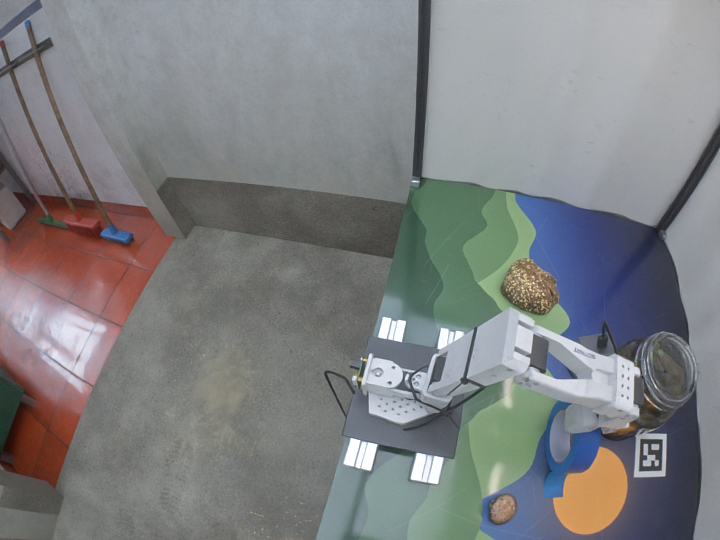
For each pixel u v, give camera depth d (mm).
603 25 397
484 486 434
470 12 468
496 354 262
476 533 394
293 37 827
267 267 1578
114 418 1185
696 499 332
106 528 907
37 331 1444
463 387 314
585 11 389
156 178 1416
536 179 714
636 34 378
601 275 619
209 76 986
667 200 611
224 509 997
